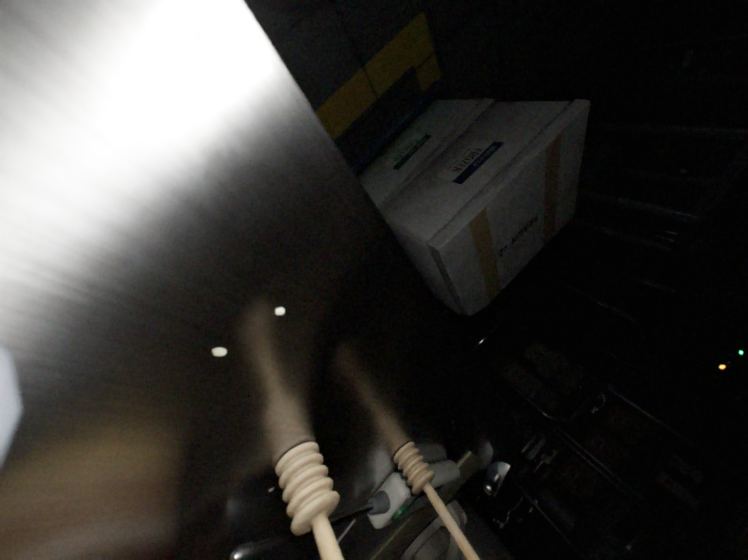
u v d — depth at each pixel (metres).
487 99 0.689
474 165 0.577
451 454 0.300
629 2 1.378
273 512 0.135
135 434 0.072
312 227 0.071
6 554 0.068
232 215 0.059
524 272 2.317
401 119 0.816
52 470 0.064
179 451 0.083
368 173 0.787
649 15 1.289
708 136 1.295
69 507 0.071
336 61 0.782
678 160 1.916
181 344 0.067
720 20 1.154
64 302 0.050
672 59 1.341
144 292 0.057
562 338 4.667
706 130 1.294
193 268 0.060
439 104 0.796
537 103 0.600
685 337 3.612
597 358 4.873
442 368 0.167
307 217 0.069
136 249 0.053
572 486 1.815
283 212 0.065
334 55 0.772
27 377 0.053
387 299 0.104
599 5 1.269
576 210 1.922
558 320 3.861
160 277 0.057
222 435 0.090
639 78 1.484
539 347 2.036
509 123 0.605
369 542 0.284
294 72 0.739
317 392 0.107
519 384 1.969
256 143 0.055
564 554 4.106
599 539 1.643
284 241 0.069
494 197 0.510
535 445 2.861
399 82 0.915
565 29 1.222
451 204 0.540
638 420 1.827
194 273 0.061
